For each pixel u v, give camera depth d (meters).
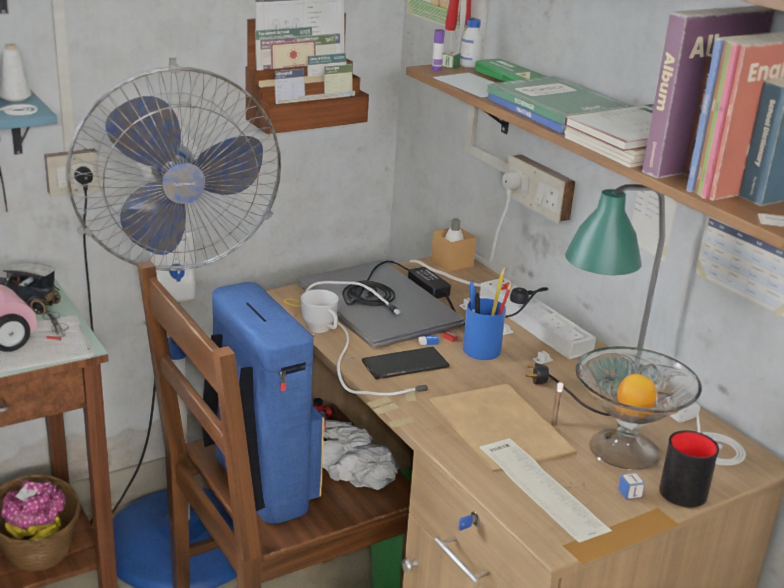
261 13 2.419
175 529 2.331
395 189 2.826
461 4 2.344
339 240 2.813
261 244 2.689
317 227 2.758
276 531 2.038
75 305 2.486
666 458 1.688
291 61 2.490
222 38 2.402
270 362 1.888
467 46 2.266
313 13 2.486
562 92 2.018
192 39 2.366
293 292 2.303
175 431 2.219
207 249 2.611
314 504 2.120
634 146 1.734
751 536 1.825
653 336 2.076
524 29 2.238
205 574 2.522
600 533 1.615
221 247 2.630
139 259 2.524
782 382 1.822
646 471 1.772
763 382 1.858
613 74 2.034
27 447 2.576
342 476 2.158
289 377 1.915
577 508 1.667
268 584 2.550
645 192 2.019
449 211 2.620
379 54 2.639
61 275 2.436
